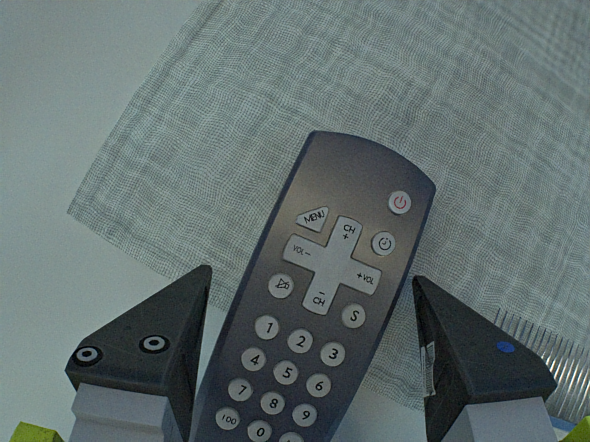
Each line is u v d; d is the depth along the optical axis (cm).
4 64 16.0
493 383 9.0
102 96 15.9
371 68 16.1
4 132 15.6
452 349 10.5
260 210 15.5
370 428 14.9
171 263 15.2
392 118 16.0
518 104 16.2
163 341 10.0
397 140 15.9
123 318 10.9
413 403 15.0
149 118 15.7
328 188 13.5
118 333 10.2
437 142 15.9
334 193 13.5
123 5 16.3
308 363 13.0
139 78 16.0
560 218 15.8
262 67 16.0
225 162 15.6
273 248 13.3
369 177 13.6
